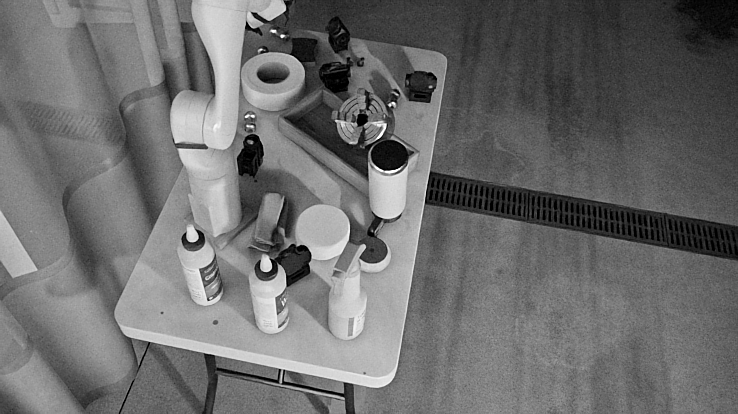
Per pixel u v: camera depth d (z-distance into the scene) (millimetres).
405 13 3080
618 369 2013
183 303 1255
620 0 3231
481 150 2557
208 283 1195
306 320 1246
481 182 2457
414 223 1400
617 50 2985
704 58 2980
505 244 2284
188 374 1937
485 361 2008
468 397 1935
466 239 2289
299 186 1448
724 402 1964
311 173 1473
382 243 1328
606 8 3183
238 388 1918
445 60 1739
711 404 1958
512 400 1936
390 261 1338
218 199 1255
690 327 2116
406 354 2010
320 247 1294
